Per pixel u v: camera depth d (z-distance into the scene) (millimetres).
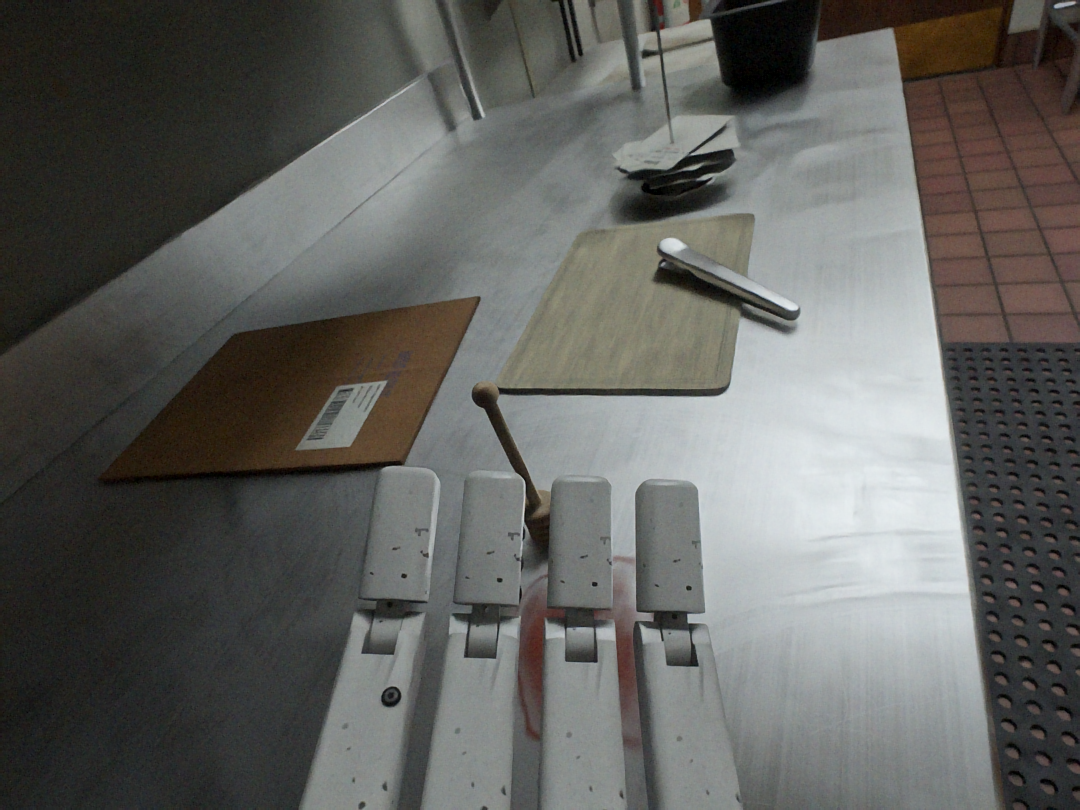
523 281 556
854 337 376
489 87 1225
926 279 400
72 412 554
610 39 1838
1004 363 1485
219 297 683
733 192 577
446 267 628
